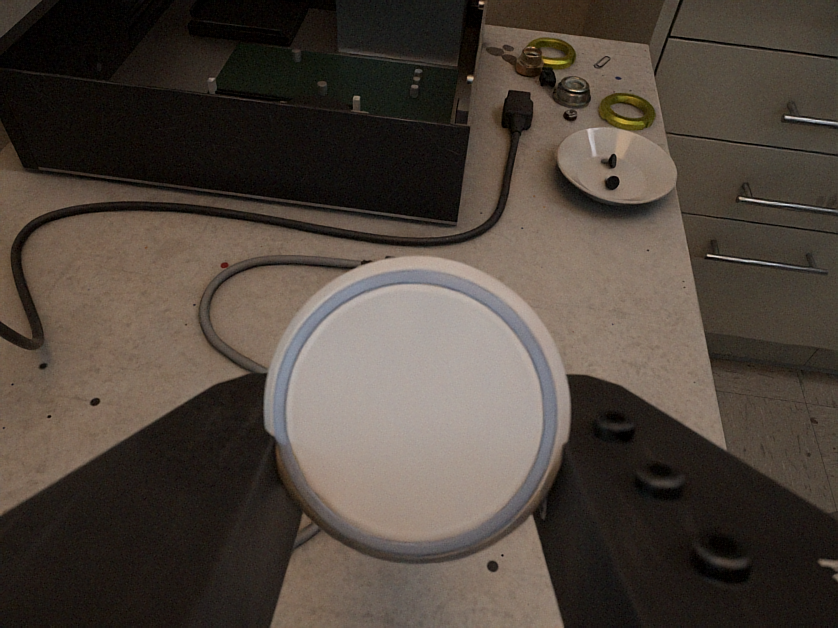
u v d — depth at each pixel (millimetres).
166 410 429
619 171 608
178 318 479
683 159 990
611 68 743
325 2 767
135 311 480
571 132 658
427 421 95
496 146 635
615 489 84
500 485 94
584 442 96
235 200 564
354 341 96
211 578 68
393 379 96
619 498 82
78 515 79
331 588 364
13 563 70
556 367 95
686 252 555
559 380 95
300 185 541
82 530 76
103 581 67
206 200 562
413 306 96
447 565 376
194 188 559
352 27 689
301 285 506
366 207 550
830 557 72
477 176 604
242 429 100
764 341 1373
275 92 647
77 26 591
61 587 67
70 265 506
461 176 512
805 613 63
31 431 414
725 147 965
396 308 96
